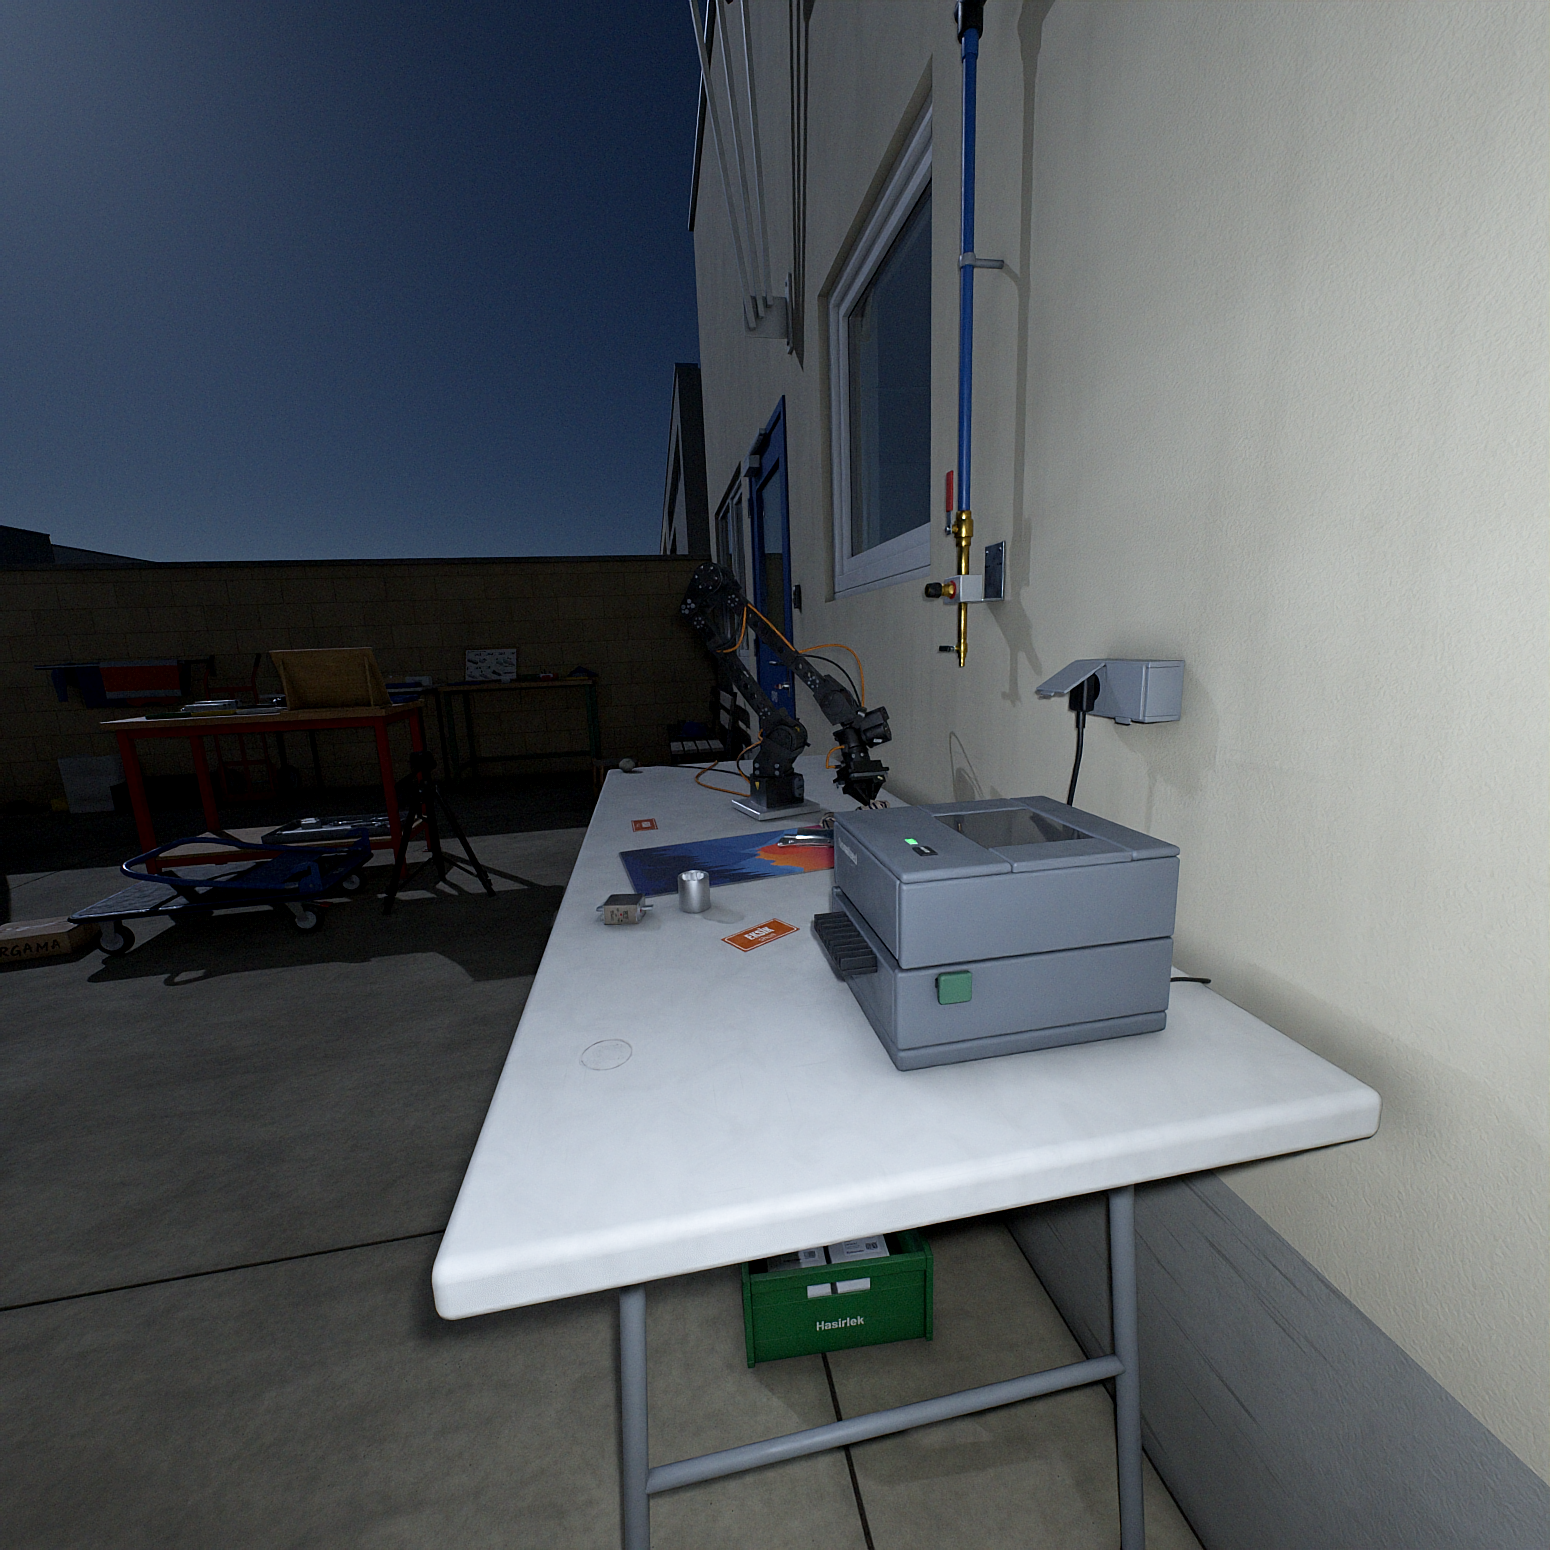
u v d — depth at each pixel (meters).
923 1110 0.546
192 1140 1.599
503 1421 0.989
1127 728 0.859
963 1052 0.593
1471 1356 0.525
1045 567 1.011
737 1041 0.651
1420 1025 0.544
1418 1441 0.569
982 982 0.584
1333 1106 0.540
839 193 1.834
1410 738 0.537
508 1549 0.848
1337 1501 0.646
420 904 3.066
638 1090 0.584
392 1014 2.130
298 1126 1.633
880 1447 0.940
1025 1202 0.497
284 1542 0.863
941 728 1.422
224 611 5.507
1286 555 0.630
